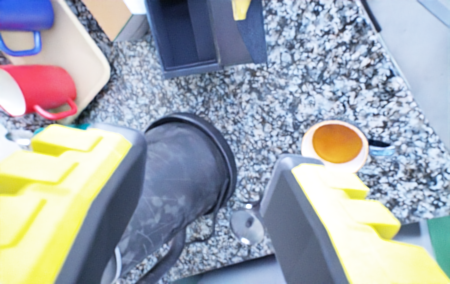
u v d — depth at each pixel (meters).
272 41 0.354
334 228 0.058
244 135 0.418
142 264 0.602
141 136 0.070
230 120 0.420
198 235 0.543
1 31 0.458
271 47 0.357
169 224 0.345
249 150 0.424
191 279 0.695
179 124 0.431
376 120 0.334
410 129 0.323
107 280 0.299
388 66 0.312
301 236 0.063
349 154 0.333
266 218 0.081
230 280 0.535
